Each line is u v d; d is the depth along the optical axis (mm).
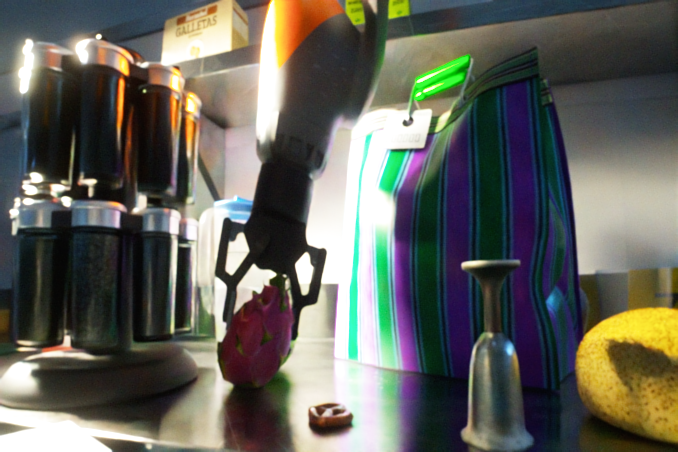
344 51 448
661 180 726
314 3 445
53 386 352
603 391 269
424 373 470
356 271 567
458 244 425
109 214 383
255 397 394
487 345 269
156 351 472
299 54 436
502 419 255
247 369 397
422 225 455
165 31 850
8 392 355
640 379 247
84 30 3347
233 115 896
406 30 628
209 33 804
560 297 438
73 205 371
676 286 552
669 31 603
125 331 455
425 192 464
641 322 269
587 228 754
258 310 397
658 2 538
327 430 299
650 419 242
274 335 395
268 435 291
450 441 270
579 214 760
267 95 450
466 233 421
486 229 414
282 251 454
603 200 750
